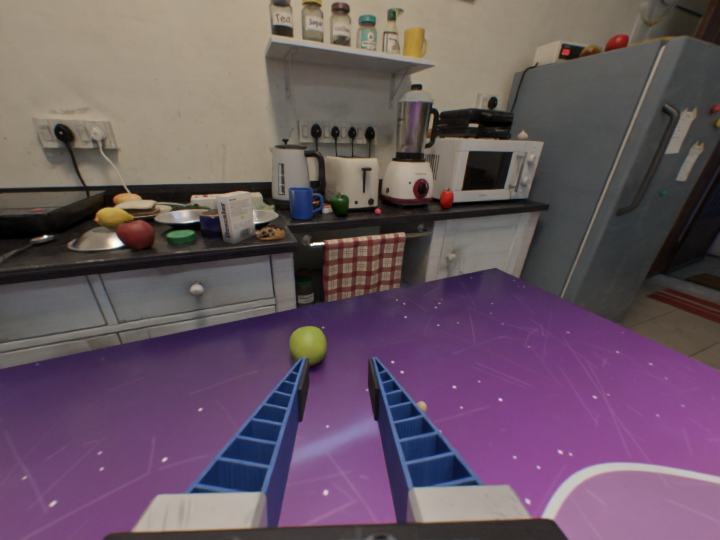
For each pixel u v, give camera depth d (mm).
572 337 593
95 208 872
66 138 889
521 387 466
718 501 321
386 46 1048
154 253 619
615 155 1081
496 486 74
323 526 54
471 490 72
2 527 284
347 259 930
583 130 1164
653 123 988
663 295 2290
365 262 958
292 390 133
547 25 1422
